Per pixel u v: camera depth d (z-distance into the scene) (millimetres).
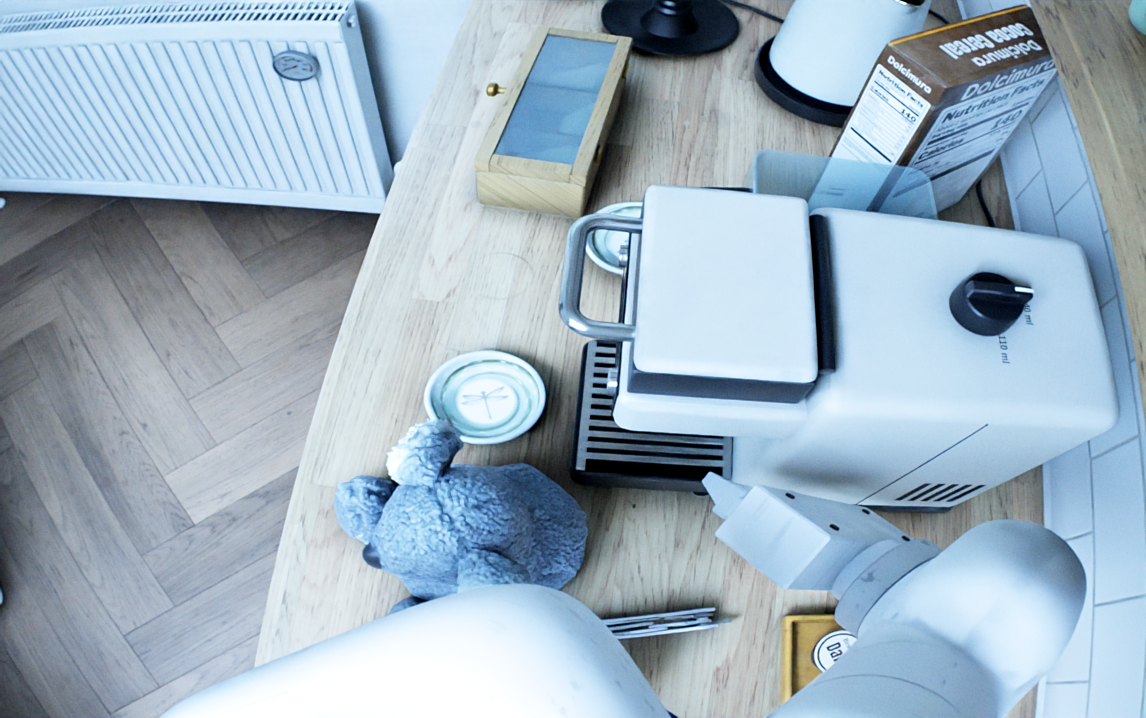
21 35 1163
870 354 457
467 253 794
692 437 667
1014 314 453
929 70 564
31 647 1345
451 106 885
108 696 1323
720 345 433
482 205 822
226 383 1663
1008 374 457
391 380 728
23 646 1343
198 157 1553
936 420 452
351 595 636
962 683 276
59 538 1466
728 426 488
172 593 1443
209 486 1555
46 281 1746
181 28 1174
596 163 816
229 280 1779
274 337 1721
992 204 875
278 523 1534
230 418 1627
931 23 1029
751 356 431
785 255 462
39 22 1173
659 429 500
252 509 1542
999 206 874
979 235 504
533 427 717
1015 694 306
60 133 1478
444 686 268
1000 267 493
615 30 952
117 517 1503
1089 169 710
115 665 1356
